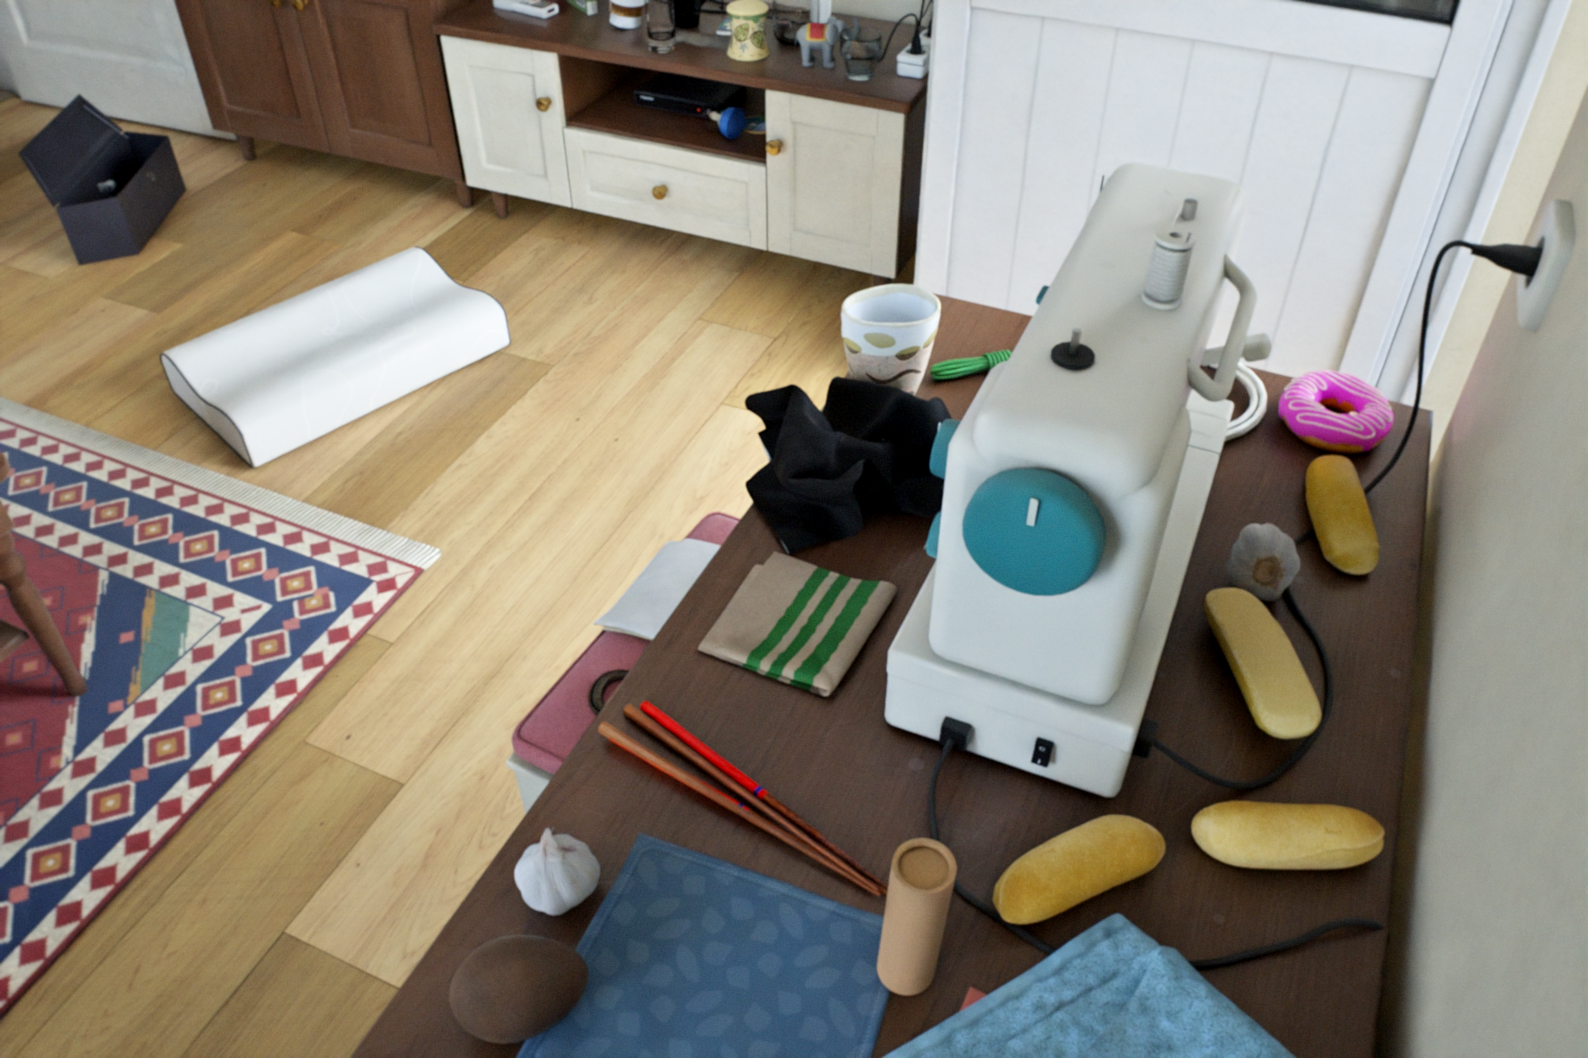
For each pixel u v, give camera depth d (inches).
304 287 110.26
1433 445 84.71
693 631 37.25
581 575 82.12
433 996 28.36
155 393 97.89
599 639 53.00
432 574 82.12
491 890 30.51
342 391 92.59
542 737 48.86
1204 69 72.20
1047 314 29.62
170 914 62.72
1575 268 32.76
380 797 68.51
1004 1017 27.71
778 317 106.28
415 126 115.52
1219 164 75.45
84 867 64.37
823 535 40.19
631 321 105.78
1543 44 64.86
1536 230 39.33
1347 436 42.95
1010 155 80.39
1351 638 37.06
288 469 90.50
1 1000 58.50
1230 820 30.62
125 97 136.44
